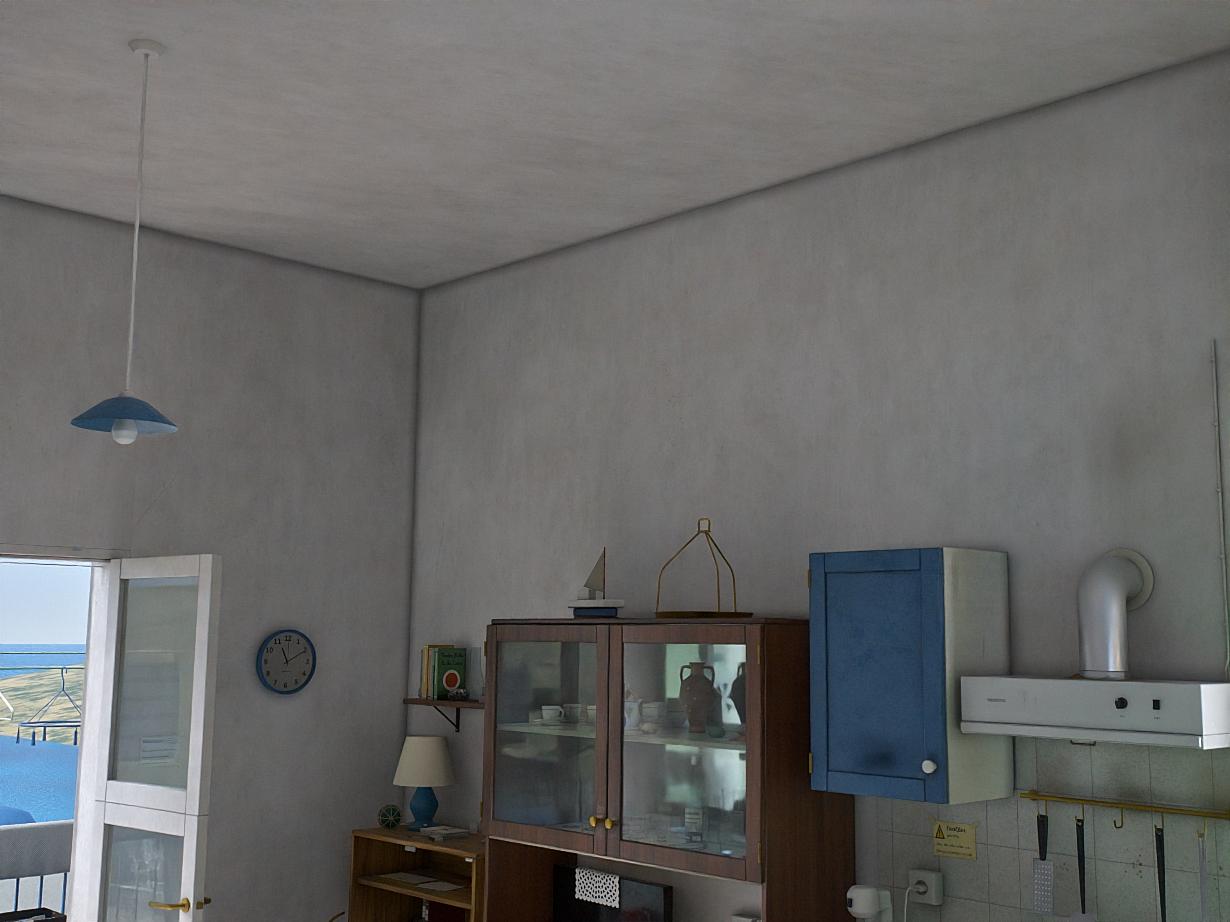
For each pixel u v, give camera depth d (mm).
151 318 4929
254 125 3942
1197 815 3199
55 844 6167
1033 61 3453
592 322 4974
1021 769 3566
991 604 3588
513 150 4114
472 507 5375
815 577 3711
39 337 4643
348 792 5322
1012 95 3666
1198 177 3399
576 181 4384
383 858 5159
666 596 4563
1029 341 3686
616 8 3184
